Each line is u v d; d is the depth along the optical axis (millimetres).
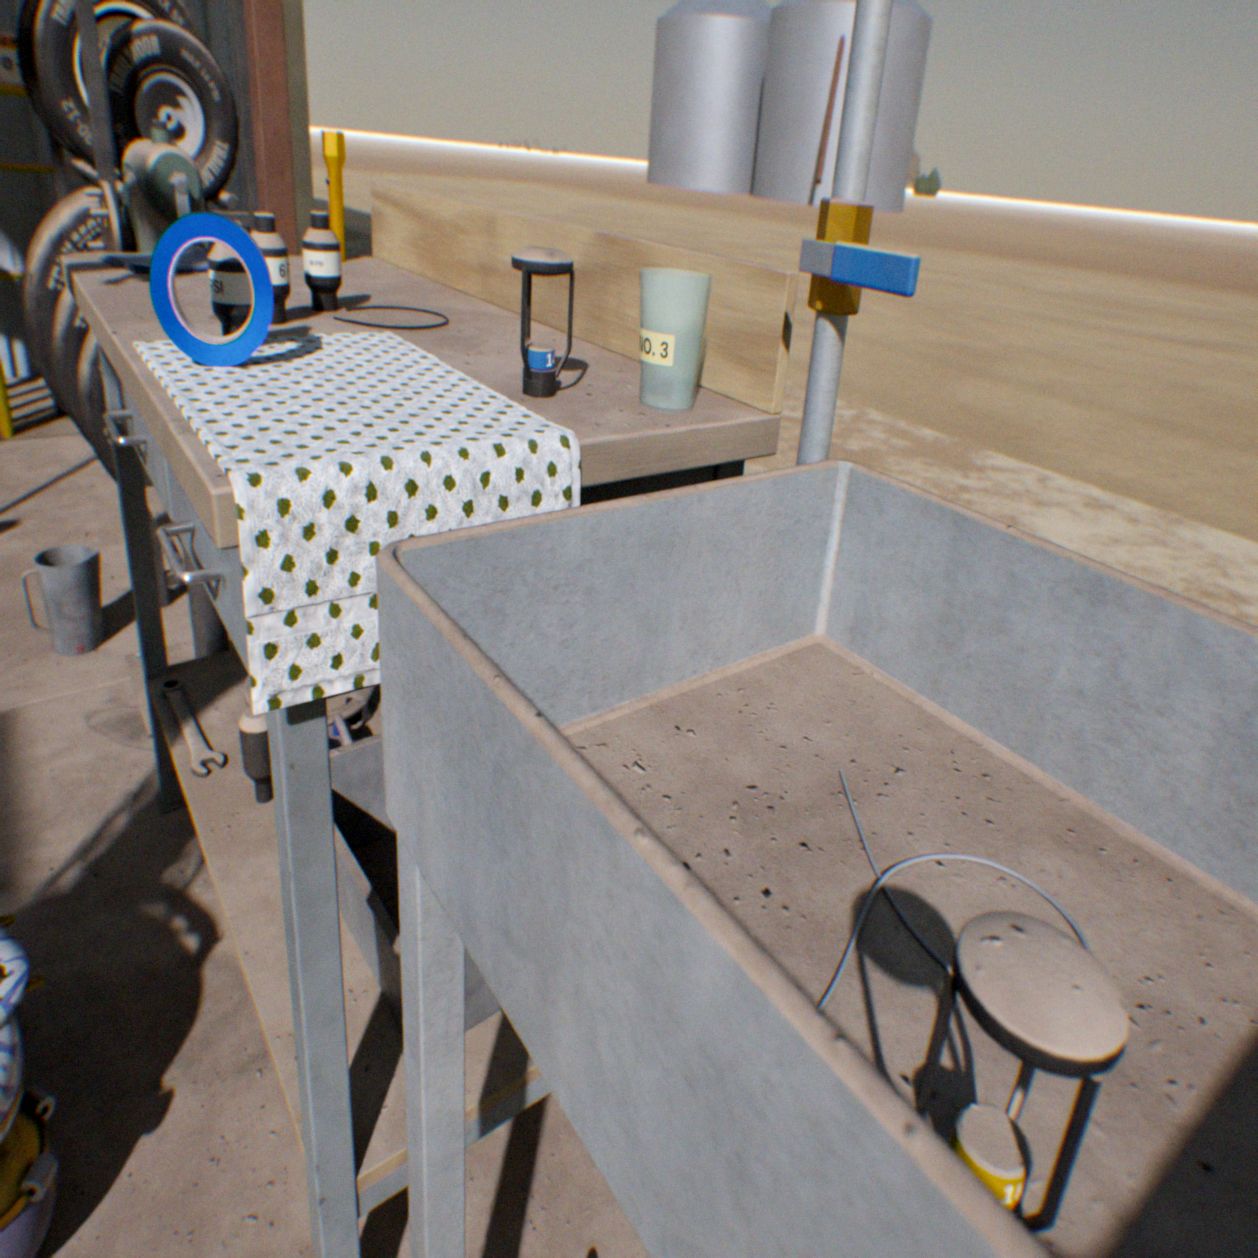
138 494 1627
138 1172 1209
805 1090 270
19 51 2990
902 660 790
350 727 1581
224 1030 1409
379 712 1715
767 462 4476
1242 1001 513
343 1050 874
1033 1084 452
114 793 1873
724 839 597
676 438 862
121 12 2704
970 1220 223
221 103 2385
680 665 755
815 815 628
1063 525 4019
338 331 1122
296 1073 1045
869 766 687
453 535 577
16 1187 1018
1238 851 582
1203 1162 423
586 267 1188
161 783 1821
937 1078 450
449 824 499
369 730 1660
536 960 426
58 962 1492
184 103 2377
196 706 1678
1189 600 589
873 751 706
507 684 420
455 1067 676
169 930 1572
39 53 2588
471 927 494
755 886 560
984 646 718
